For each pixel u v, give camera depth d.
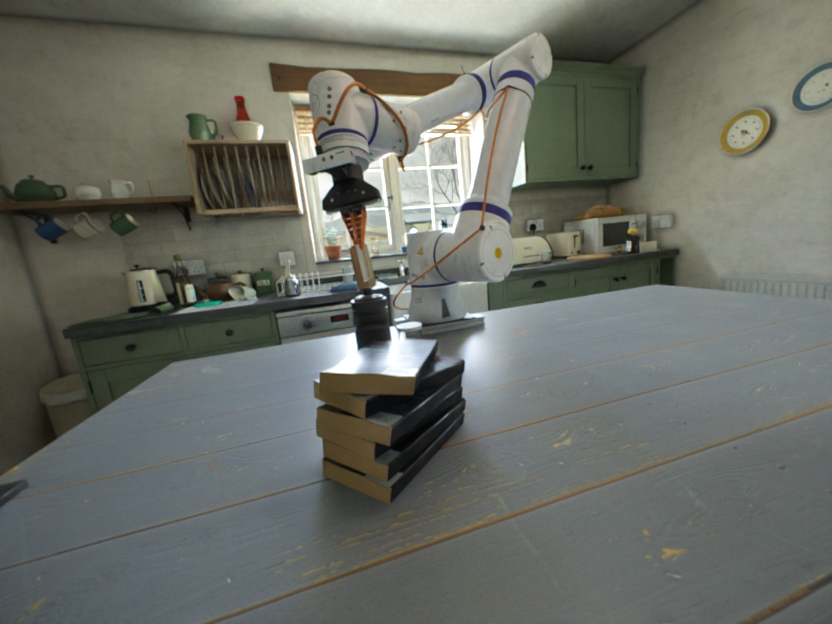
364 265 0.662
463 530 0.318
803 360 0.605
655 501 0.330
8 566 0.330
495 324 1.076
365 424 0.354
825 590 0.239
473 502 0.351
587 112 2.311
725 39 1.912
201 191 1.762
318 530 0.335
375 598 0.264
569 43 2.317
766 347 0.679
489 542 0.303
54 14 1.631
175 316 1.465
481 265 0.848
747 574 0.255
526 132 2.192
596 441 0.432
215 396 0.709
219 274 2.031
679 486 0.346
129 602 0.281
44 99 1.692
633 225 2.461
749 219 1.927
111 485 0.441
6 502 0.425
